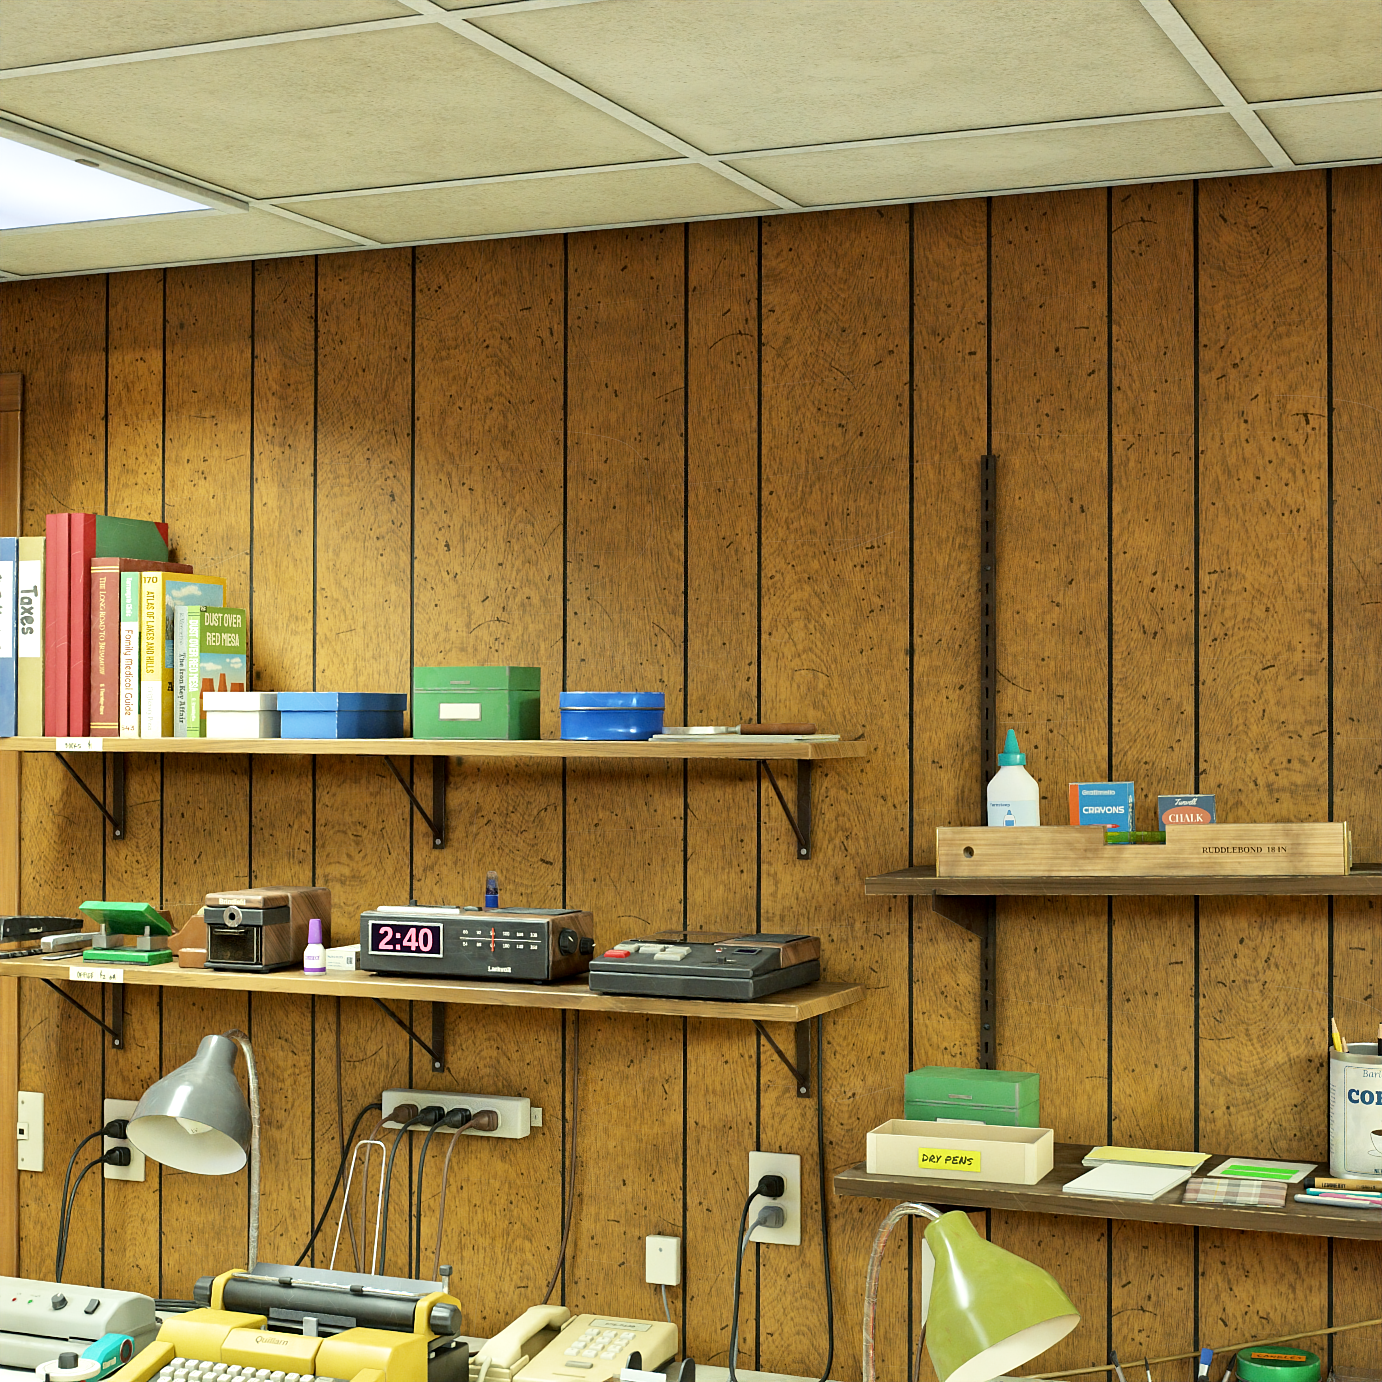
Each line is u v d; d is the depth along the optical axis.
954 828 2.702
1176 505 2.819
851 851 2.975
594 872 3.114
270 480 3.319
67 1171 3.285
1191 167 2.767
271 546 3.317
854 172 2.799
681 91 2.434
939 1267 2.374
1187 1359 2.801
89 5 2.134
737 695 3.038
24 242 3.224
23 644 3.208
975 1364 2.412
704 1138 3.048
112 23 2.191
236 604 3.339
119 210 2.967
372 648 3.251
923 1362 2.929
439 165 2.768
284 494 3.310
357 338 3.266
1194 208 2.817
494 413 3.181
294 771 3.298
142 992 3.393
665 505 3.081
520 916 2.940
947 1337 2.313
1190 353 2.815
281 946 3.063
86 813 3.436
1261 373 2.782
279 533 3.312
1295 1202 2.499
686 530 3.071
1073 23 2.188
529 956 2.912
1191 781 2.808
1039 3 2.127
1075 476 2.868
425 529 3.220
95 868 3.428
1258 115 2.525
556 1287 3.129
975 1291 2.315
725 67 2.343
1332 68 2.338
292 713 3.050
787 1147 3.003
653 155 2.717
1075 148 2.676
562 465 3.140
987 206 2.918
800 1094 2.989
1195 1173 2.656
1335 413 2.748
